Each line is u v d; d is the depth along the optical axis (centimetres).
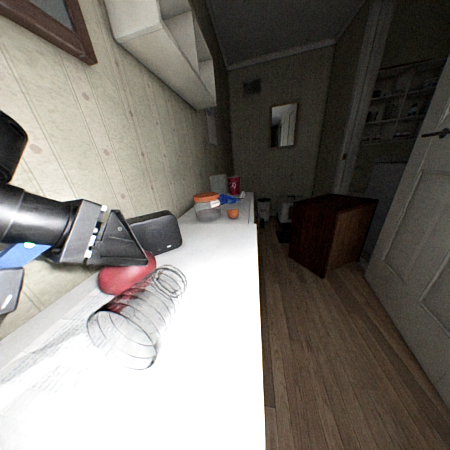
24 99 22.9
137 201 45.0
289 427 57.3
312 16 136.7
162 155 57.4
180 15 53.5
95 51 33.3
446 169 64.2
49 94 25.8
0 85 20.8
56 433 11.9
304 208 122.7
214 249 35.4
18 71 22.4
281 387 67.5
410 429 54.4
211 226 48.7
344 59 151.3
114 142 37.7
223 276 26.6
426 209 72.4
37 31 23.5
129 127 42.3
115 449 11.0
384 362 71.9
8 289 13.6
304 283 120.7
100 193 34.2
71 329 20.1
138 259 22.3
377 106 157.0
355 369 70.6
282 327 91.2
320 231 114.1
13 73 21.9
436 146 69.3
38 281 24.3
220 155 156.7
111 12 35.3
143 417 12.3
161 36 37.9
